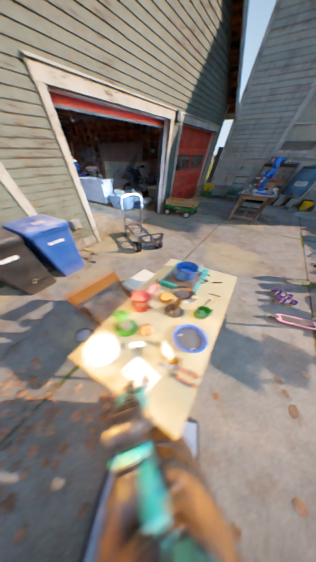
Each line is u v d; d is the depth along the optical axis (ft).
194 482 1.378
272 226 11.573
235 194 16.117
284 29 9.930
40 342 4.469
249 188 11.312
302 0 9.058
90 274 6.967
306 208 14.592
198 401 3.417
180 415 1.771
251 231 10.826
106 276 3.496
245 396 3.489
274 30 10.111
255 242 9.497
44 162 5.129
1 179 4.484
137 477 0.861
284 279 6.723
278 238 9.949
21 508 2.359
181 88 8.005
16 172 4.718
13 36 3.432
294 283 6.518
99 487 2.537
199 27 6.905
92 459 2.768
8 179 4.603
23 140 4.463
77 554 2.114
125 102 6.066
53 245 5.228
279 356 4.177
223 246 9.081
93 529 2.026
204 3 6.491
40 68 3.933
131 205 14.706
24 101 4.068
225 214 13.803
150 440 1.911
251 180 16.673
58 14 3.755
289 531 2.246
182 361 2.229
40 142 4.778
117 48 5.019
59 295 5.940
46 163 5.184
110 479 2.335
